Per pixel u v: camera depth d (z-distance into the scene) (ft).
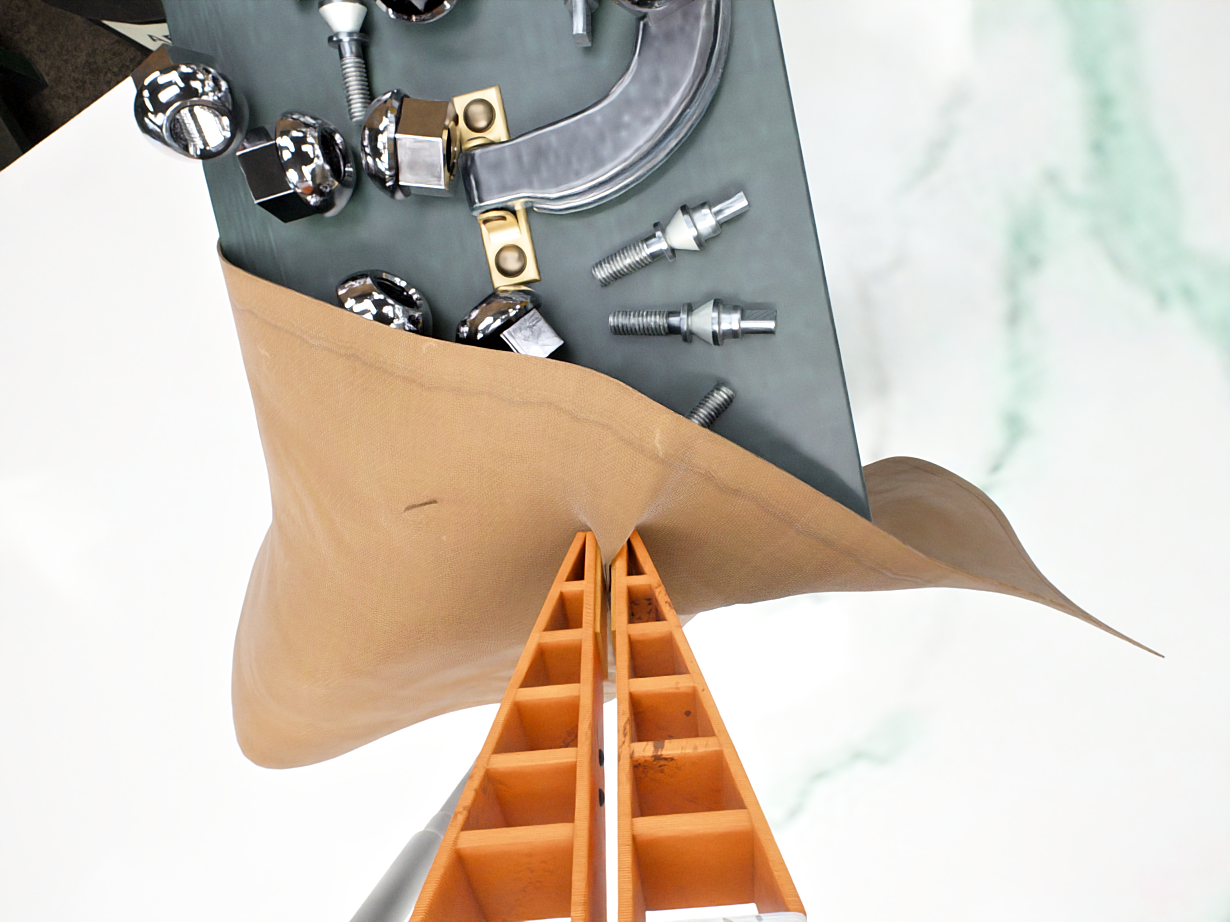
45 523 1.829
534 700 0.527
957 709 1.651
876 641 1.656
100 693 1.852
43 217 1.765
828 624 1.663
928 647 1.646
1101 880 1.650
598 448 0.607
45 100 4.301
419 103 0.664
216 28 0.735
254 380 0.746
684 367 0.718
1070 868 1.655
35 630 1.855
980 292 1.575
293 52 0.730
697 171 0.702
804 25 1.566
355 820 1.813
